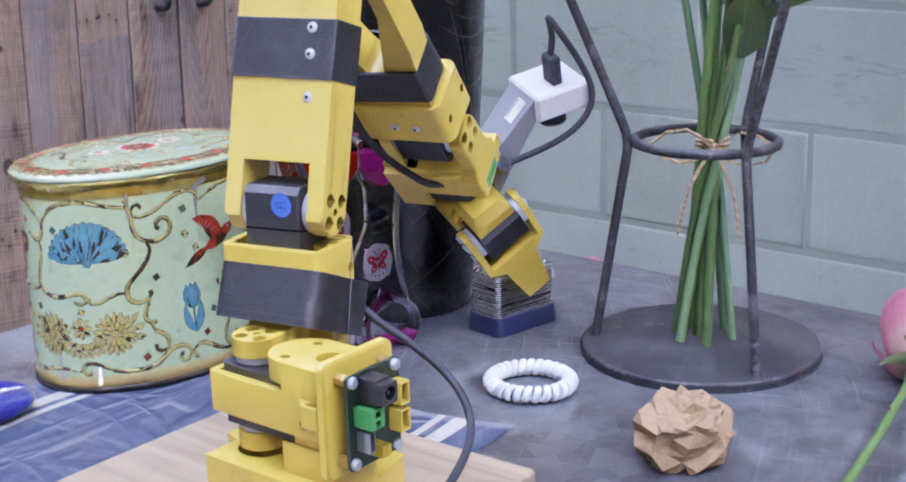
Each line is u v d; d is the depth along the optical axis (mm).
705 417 637
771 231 2142
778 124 2097
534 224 792
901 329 723
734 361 766
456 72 694
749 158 733
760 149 741
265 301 589
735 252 2197
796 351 782
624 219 2335
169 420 717
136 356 756
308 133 583
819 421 696
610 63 2284
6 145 2095
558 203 2424
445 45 833
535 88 765
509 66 2433
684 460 635
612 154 2320
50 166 742
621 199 795
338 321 598
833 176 2051
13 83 2088
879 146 1989
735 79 763
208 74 2394
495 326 839
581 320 870
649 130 804
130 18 2245
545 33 2362
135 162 746
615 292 928
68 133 2183
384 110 691
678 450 632
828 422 694
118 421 716
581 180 2379
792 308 883
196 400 745
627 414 714
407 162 759
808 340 801
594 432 692
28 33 2095
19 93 2100
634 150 2288
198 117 2391
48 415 724
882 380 750
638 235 2319
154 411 729
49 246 736
